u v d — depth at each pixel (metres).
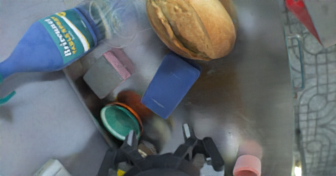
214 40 0.231
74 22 0.349
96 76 0.411
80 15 0.366
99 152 0.502
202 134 0.415
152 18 0.242
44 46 0.293
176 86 0.356
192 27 0.222
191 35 0.229
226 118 0.367
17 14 0.346
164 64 0.342
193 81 0.336
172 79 0.352
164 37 0.249
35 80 0.379
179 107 0.401
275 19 0.242
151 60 0.369
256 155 0.385
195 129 0.416
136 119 0.474
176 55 0.338
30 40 0.279
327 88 0.927
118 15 0.345
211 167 0.197
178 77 0.344
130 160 0.221
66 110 0.439
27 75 0.363
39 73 0.389
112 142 0.507
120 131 0.493
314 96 0.990
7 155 0.299
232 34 0.239
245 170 0.369
